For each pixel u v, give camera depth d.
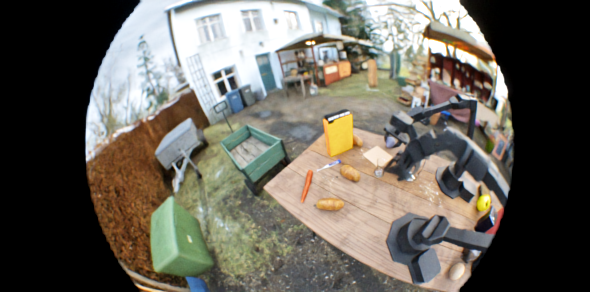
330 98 3.570
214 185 1.728
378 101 2.903
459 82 1.169
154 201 1.096
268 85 5.727
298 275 0.708
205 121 4.473
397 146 0.563
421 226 0.230
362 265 0.661
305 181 0.603
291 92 5.013
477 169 0.056
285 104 3.893
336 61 4.757
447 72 1.360
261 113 3.735
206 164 2.244
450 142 0.118
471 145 0.071
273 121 3.055
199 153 2.715
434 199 0.323
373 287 0.465
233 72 4.310
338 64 4.844
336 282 0.601
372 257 0.274
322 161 0.682
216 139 3.085
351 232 0.370
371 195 0.462
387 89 3.626
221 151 2.506
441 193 0.321
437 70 1.534
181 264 0.456
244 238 1.040
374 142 0.703
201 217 1.267
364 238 0.338
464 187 0.226
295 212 0.486
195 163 2.382
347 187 0.525
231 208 1.361
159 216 0.678
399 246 0.257
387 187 0.464
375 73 3.615
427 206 0.320
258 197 1.447
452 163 0.323
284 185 0.608
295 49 5.715
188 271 0.504
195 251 0.675
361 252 0.301
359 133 0.802
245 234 1.077
